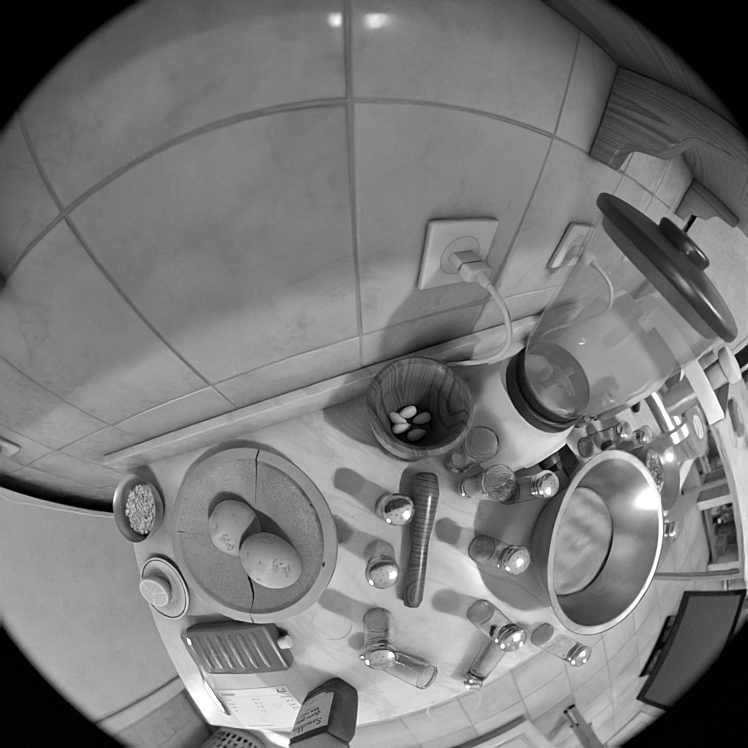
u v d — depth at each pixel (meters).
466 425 0.262
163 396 0.251
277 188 0.131
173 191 0.099
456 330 0.389
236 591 0.227
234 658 0.174
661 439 0.252
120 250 0.106
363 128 0.112
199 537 0.261
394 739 0.366
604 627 0.129
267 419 0.366
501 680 0.557
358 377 0.369
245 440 0.378
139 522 0.267
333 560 0.250
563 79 0.069
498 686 0.536
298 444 0.378
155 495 0.280
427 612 0.253
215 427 0.327
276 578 0.200
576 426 0.381
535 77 0.075
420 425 0.349
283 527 0.297
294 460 0.366
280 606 0.217
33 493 0.246
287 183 0.131
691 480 0.934
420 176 0.155
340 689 0.164
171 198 0.102
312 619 0.246
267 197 0.134
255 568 0.197
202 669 0.164
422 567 0.268
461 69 0.077
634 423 0.381
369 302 0.266
